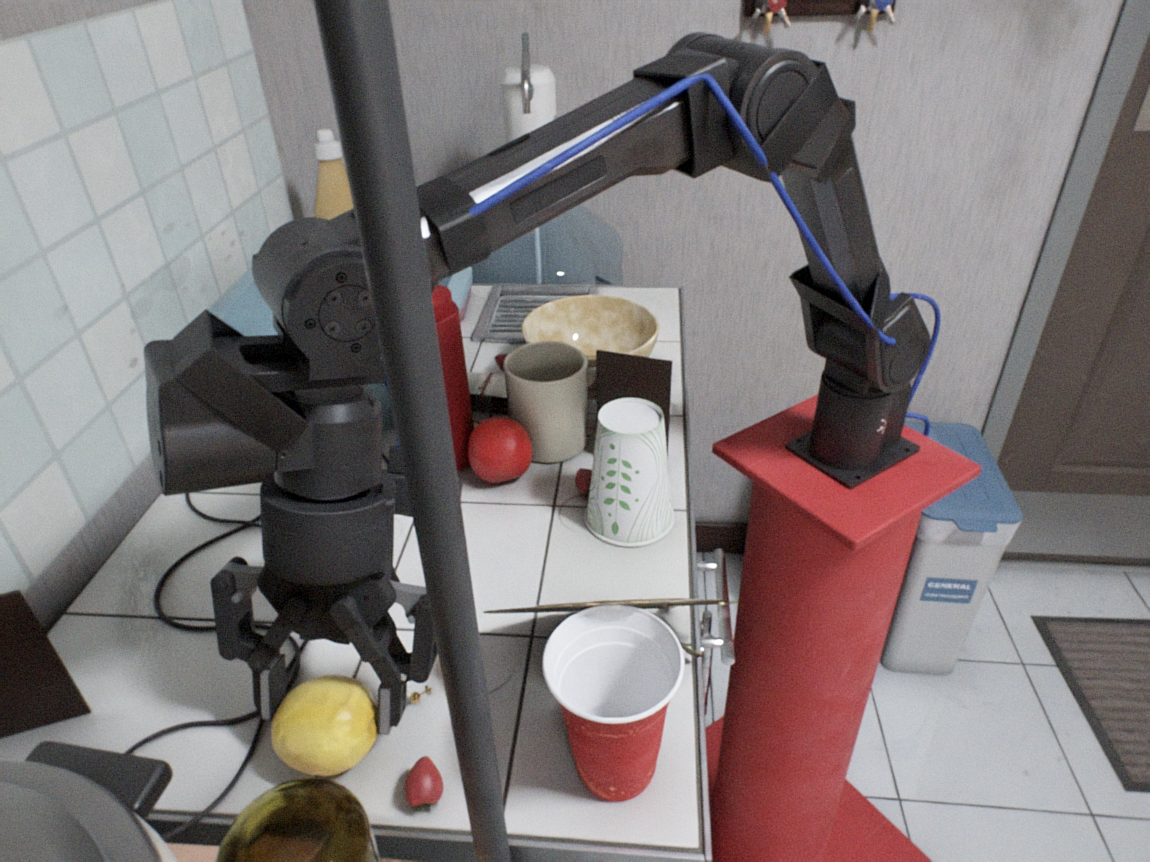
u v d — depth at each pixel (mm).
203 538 712
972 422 1595
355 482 447
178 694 578
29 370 630
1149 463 1617
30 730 558
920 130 1294
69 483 677
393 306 247
